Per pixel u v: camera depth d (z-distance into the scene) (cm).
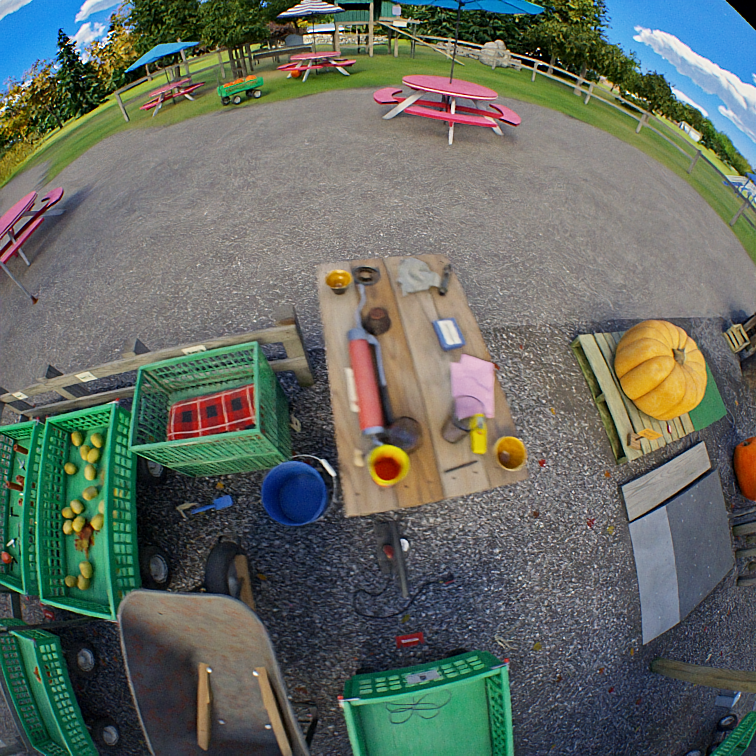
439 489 75.1
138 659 69.3
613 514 144.8
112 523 99.5
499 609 128.3
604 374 171.0
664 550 125.3
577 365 188.6
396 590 135.1
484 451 77.2
